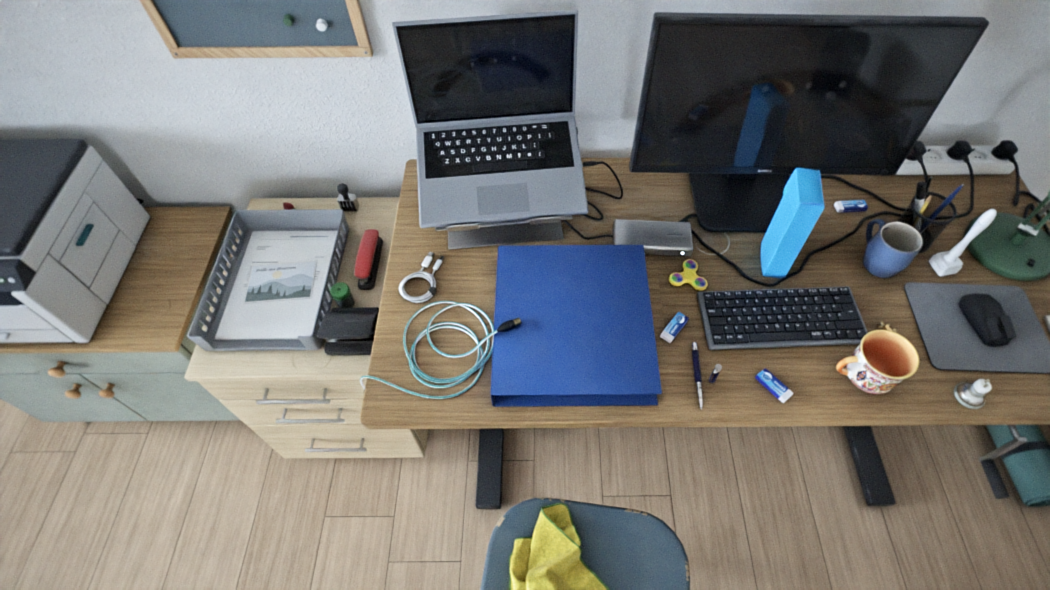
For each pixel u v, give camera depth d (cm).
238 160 143.8
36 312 120.5
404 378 106.4
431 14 113.2
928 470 170.6
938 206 129.0
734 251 122.3
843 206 127.5
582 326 106.5
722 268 119.9
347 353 124.0
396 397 104.3
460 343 110.4
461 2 111.3
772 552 158.4
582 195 117.1
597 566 115.4
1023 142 140.6
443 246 123.4
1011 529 161.4
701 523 162.7
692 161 116.4
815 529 161.7
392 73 123.9
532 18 105.6
